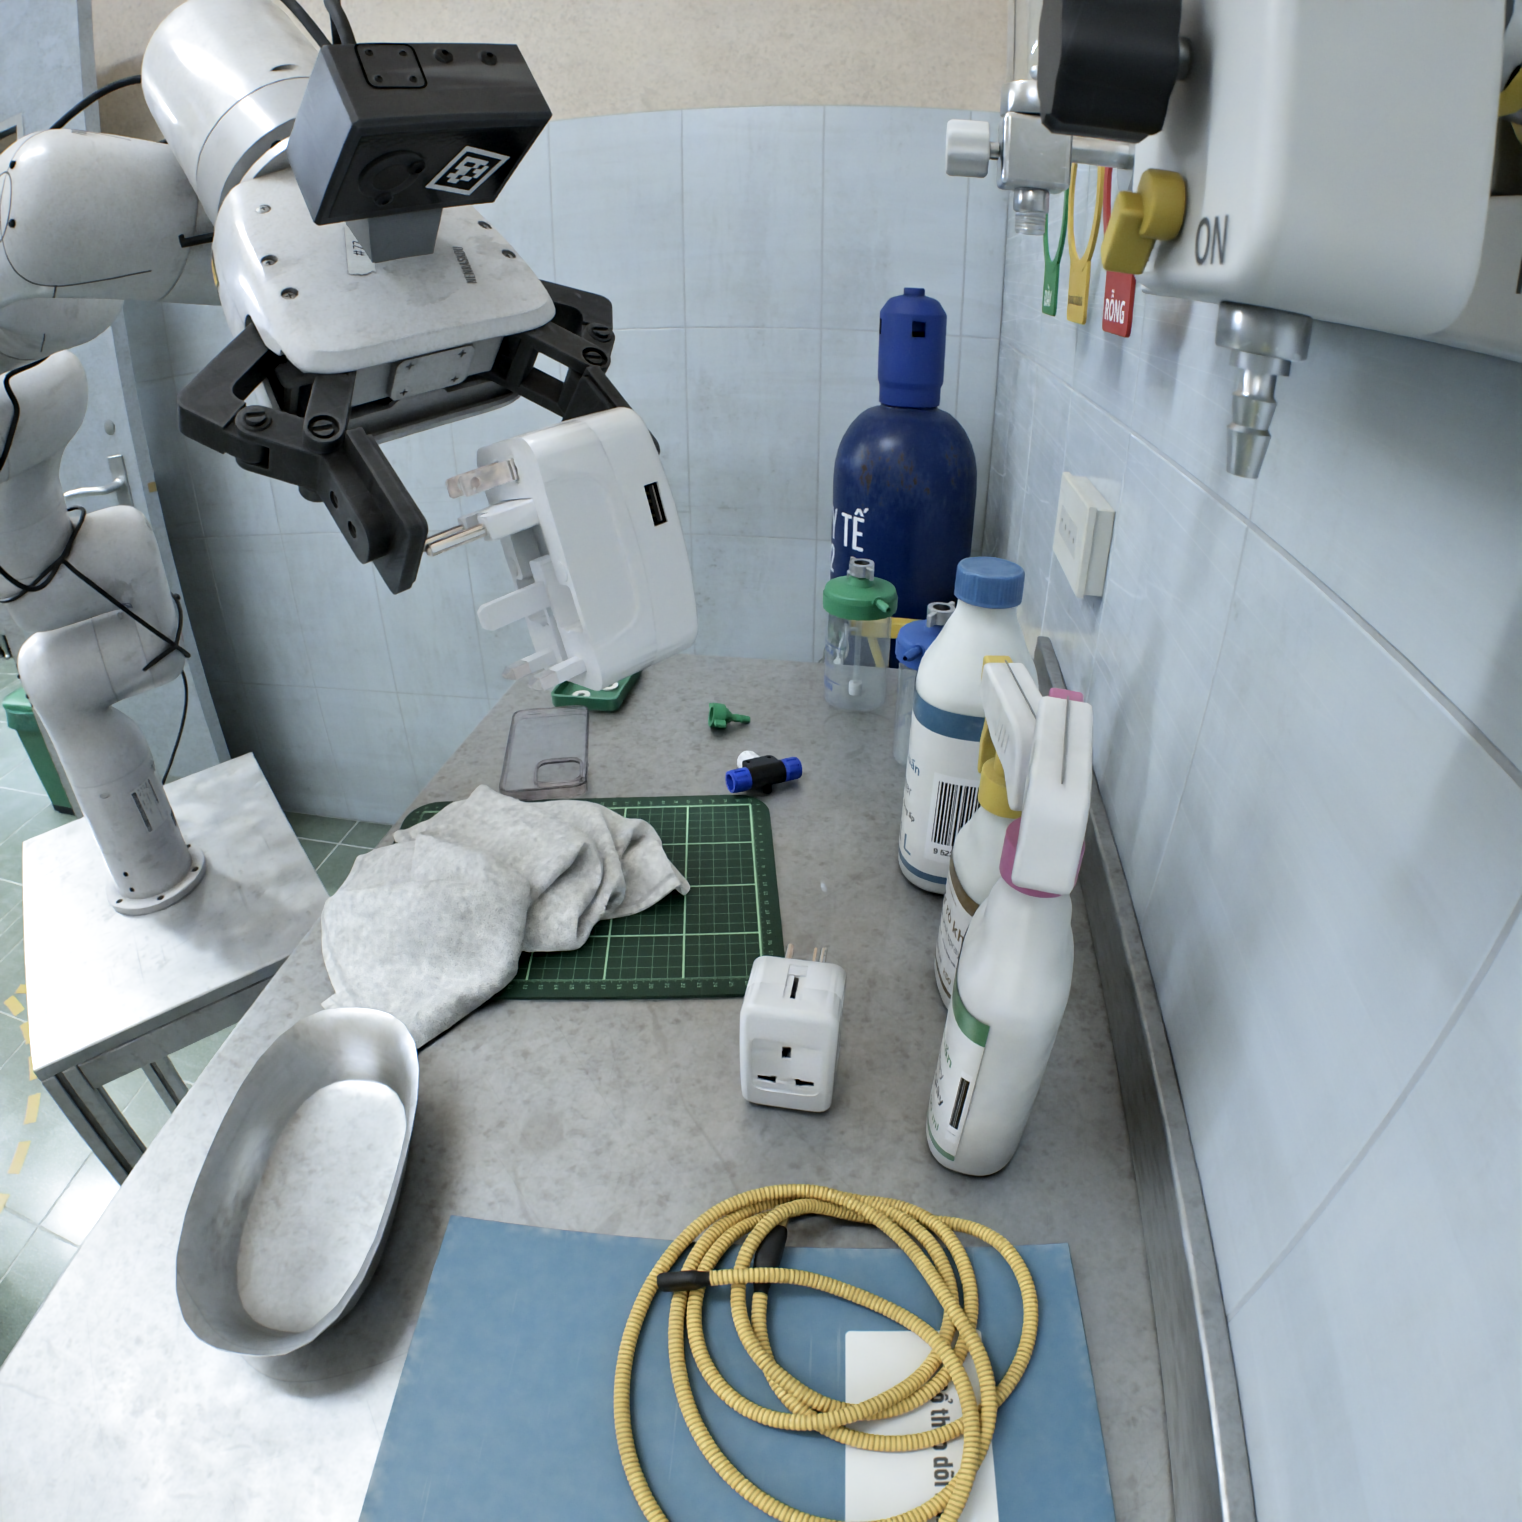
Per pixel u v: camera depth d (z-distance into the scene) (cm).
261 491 176.5
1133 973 46.6
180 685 170.7
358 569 183.4
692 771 74.7
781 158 129.7
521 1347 31.7
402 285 24.0
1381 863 24.3
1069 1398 29.4
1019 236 115.4
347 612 189.6
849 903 60.0
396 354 23.7
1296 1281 24.5
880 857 64.4
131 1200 36.7
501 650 188.5
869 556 128.9
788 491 161.1
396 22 121.9
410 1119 39.5
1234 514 38.9
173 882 82.7
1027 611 103.6
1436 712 21.7
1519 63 8.1
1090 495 66.4
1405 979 22.0
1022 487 111.6
